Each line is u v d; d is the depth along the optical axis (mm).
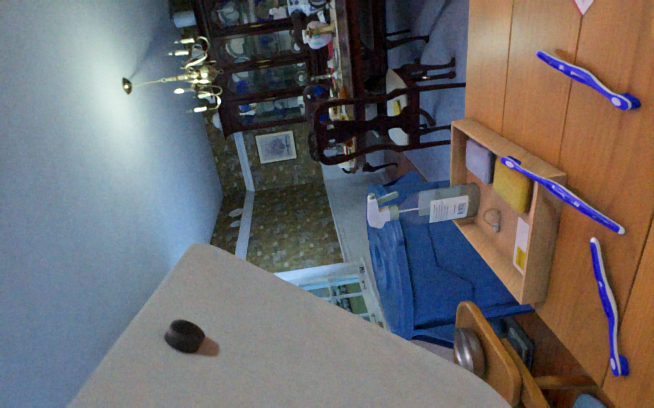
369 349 74
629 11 437
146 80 3302
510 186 703
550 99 594
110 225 2348
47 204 1815
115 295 2281
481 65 790
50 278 1757
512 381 823
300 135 5281
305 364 55
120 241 2438
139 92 3111
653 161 436
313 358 58
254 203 5247
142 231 2772
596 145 516
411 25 3433
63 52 2138
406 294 1393
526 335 2271
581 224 569
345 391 54
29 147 1754
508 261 793
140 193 2837
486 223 869
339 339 70
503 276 755
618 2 449
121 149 2647
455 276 1413
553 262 652
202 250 77
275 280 83
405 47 3704
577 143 551
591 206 543
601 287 527
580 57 520
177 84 4179
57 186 1908
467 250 1431
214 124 4801
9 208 1582
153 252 2901
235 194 5594
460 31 2501
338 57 2853
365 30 3070
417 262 1407
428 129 2848
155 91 3477
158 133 3389
